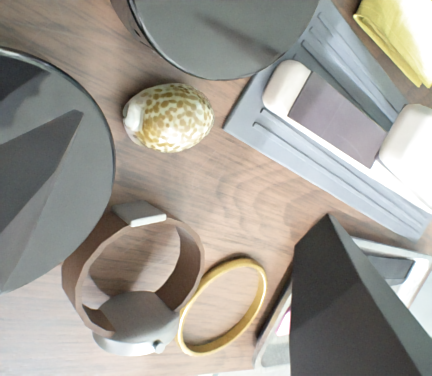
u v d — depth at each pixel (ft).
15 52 0.352
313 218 0.912
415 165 0.489
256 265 0.814
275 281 0.916
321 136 0.704
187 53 0.450
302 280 0.230
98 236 0.532
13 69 0.354
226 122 0.644
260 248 0.835
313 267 0.225
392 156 0.490
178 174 0.633
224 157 0.678
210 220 0.715
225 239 0.759
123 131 0.549
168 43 0.433
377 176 0.894
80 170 0.427
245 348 0.947
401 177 0.544
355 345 0.182
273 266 0.888
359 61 0.775
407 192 1.011
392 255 1.234
